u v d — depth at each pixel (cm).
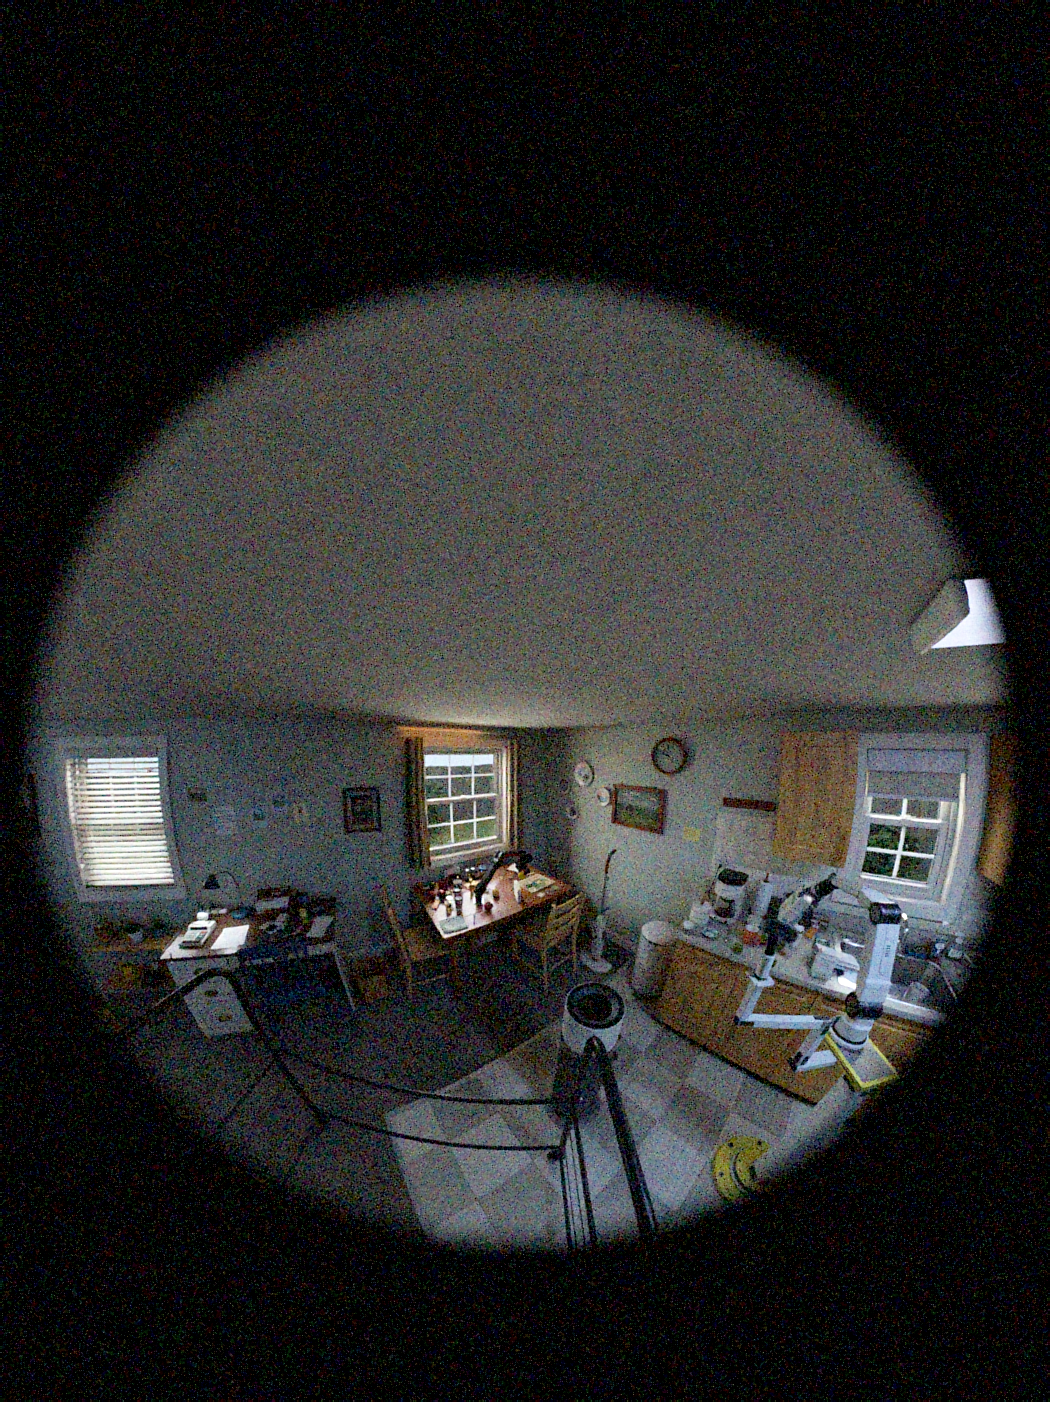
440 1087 85.2
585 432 12.3
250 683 69.2
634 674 79.5
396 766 205.5
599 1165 44.4
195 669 47.2
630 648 58.9
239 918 113.9
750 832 134.7
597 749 244.9
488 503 20.4
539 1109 75.3
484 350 6.2
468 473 16.6
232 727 128.6
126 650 25.9
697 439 10.8
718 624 41.1
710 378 5.9
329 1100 62.6
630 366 6.6
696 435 10.4
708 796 160.5
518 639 57.0
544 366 7.3
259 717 139.4
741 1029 78.7
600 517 21.8
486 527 23.9
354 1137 48.3
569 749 275.6
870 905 39.1
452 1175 40.6
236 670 55.4
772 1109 44.7
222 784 124.9
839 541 14.2
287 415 7.3
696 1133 48.5
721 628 42.3
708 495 15.9
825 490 10.0
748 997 41.5
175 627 27.1
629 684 92.0
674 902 176.1
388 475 15.5
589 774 252.0
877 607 20.3
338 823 177.3
